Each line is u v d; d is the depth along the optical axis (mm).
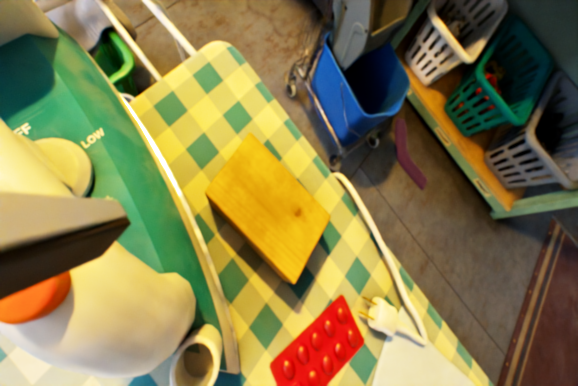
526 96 1270
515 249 1505
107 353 90
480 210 1497
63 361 85
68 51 173
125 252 101
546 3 1309
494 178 1422
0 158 85
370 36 790
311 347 231
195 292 167
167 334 110
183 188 230
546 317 1450
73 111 156
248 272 230
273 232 206
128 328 94
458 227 1425
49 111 152
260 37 1325
